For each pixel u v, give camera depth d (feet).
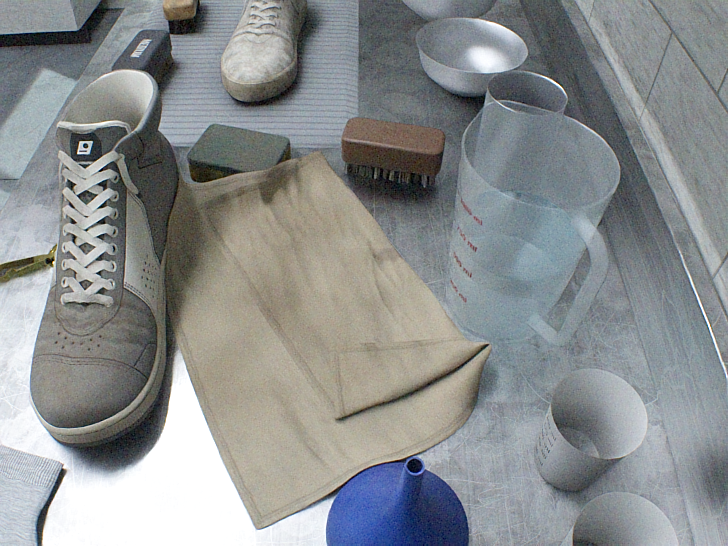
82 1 8.205
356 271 1.840
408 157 2.045
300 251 1.903
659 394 1.573
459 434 1.523
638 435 1.292
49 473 1.381
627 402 1.358
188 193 1.979
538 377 1.636
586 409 1.466
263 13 2.482
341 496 1.366
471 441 1.510
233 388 1.583
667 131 1.695
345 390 1.561
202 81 2.530
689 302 1.446
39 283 1.810
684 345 1.458
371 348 1.669
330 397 1.570
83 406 1.335
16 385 1.570
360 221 1.995
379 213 2.043
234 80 2.327
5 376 1.587
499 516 1.380
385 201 2.082
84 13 8.314
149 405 1.494
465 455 1.484
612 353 1.689
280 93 2.429
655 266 1.639
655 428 1.530
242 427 1.509
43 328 1.471
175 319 1.729
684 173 1.597
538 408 1.573
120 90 1.720
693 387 1.400
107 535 1.319
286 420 1.526
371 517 1.229
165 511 1.367
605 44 2.155
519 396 1.597
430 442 1.503
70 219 1.495
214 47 2.721
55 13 7.968
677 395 1.475
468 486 1.430
